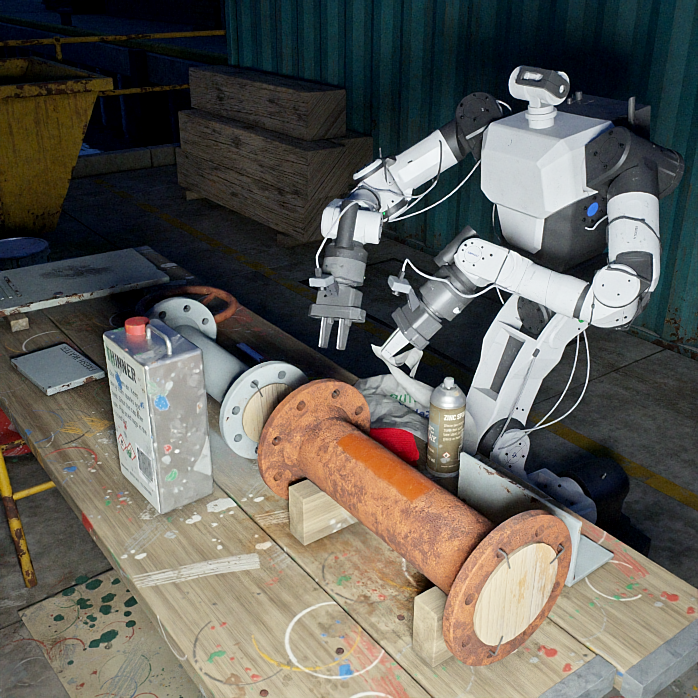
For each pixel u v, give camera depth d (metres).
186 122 5.805
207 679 1.075
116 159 6.808
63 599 2.280
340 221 1.635
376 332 3.920
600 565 1.273
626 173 1.494
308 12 5.433
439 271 1.565
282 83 5.156
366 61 5.100
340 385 1.352
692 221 3.542
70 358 1.899
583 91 3.866
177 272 2.467
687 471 2.861
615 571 1.265
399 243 5.156
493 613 1.022
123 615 2.225
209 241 5.178
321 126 4.919
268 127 5.225
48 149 4.945
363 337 3.871
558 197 1.625
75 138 5.018
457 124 1.880
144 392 1.289
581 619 1.173
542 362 1.852
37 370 1.843
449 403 1.433
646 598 1.212
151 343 1.336
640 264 1.423
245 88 5.335
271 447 1.309
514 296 1.932
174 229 5.408
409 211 5.094
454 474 1.497
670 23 3.399
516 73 1.661
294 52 5.708
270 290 4.418
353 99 5.252
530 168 1.634
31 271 2.328
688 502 2.696
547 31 3.946
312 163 4.685
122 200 6.054
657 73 3.502
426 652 1.095
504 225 1.795
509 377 1.850
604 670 1.088
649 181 1.486
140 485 1.426
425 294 1.559
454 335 3.891
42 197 5.023
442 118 4.641
